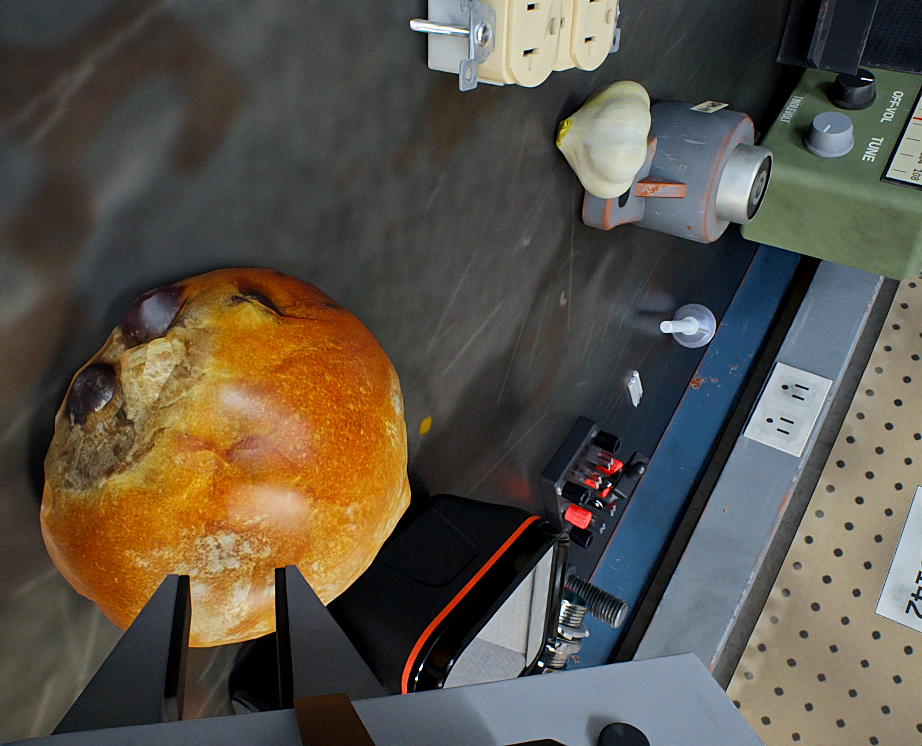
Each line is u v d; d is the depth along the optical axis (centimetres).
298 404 15.9
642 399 58.1
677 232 39.5
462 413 33.2
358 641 27.3
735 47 47.1
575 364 43.0
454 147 25.7
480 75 21.8
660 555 63.2
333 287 22.9
